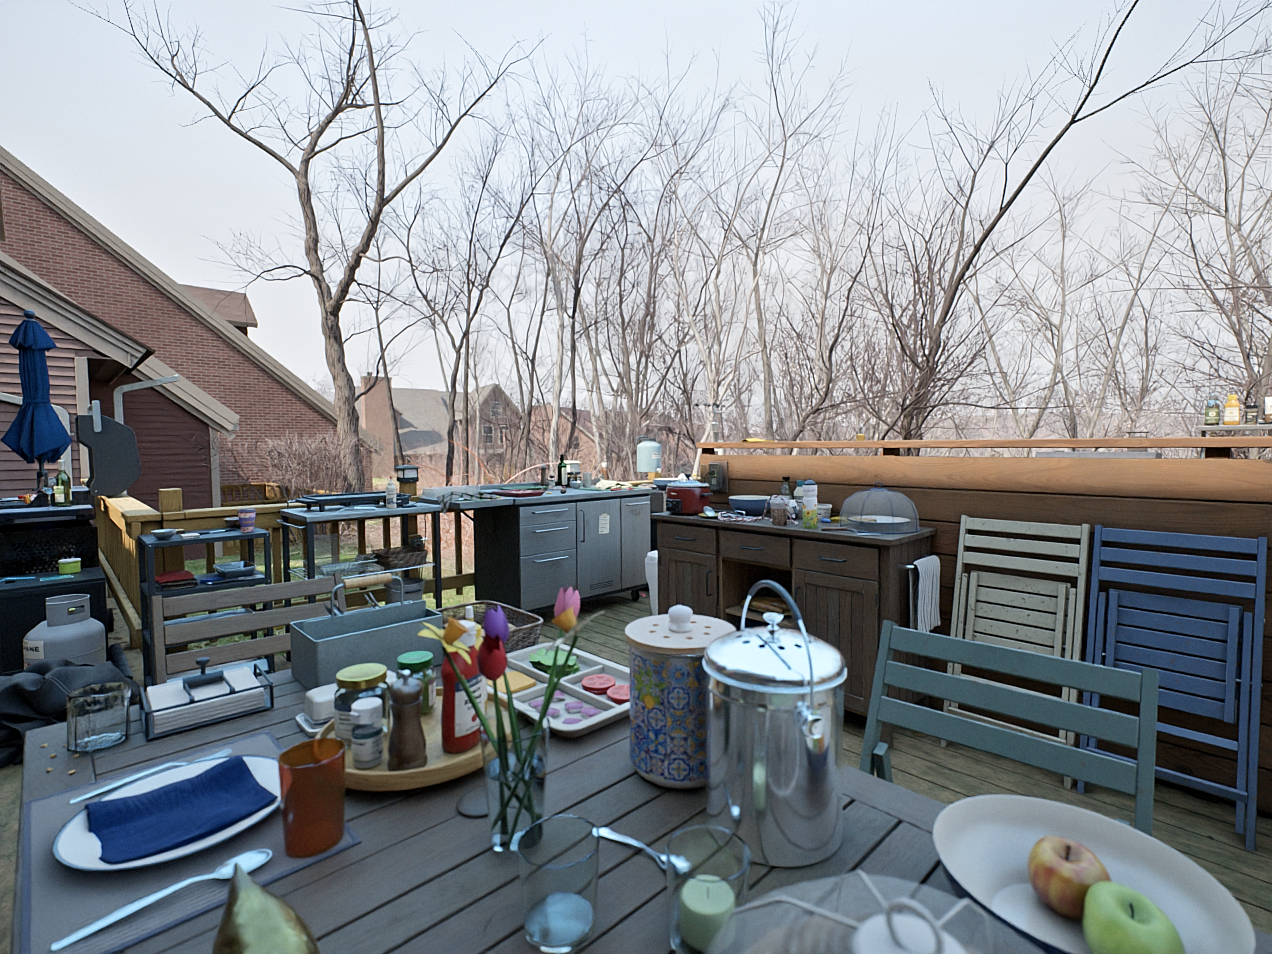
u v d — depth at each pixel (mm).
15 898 693
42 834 801
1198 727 2128
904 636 1257
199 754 1003
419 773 863
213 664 1571
